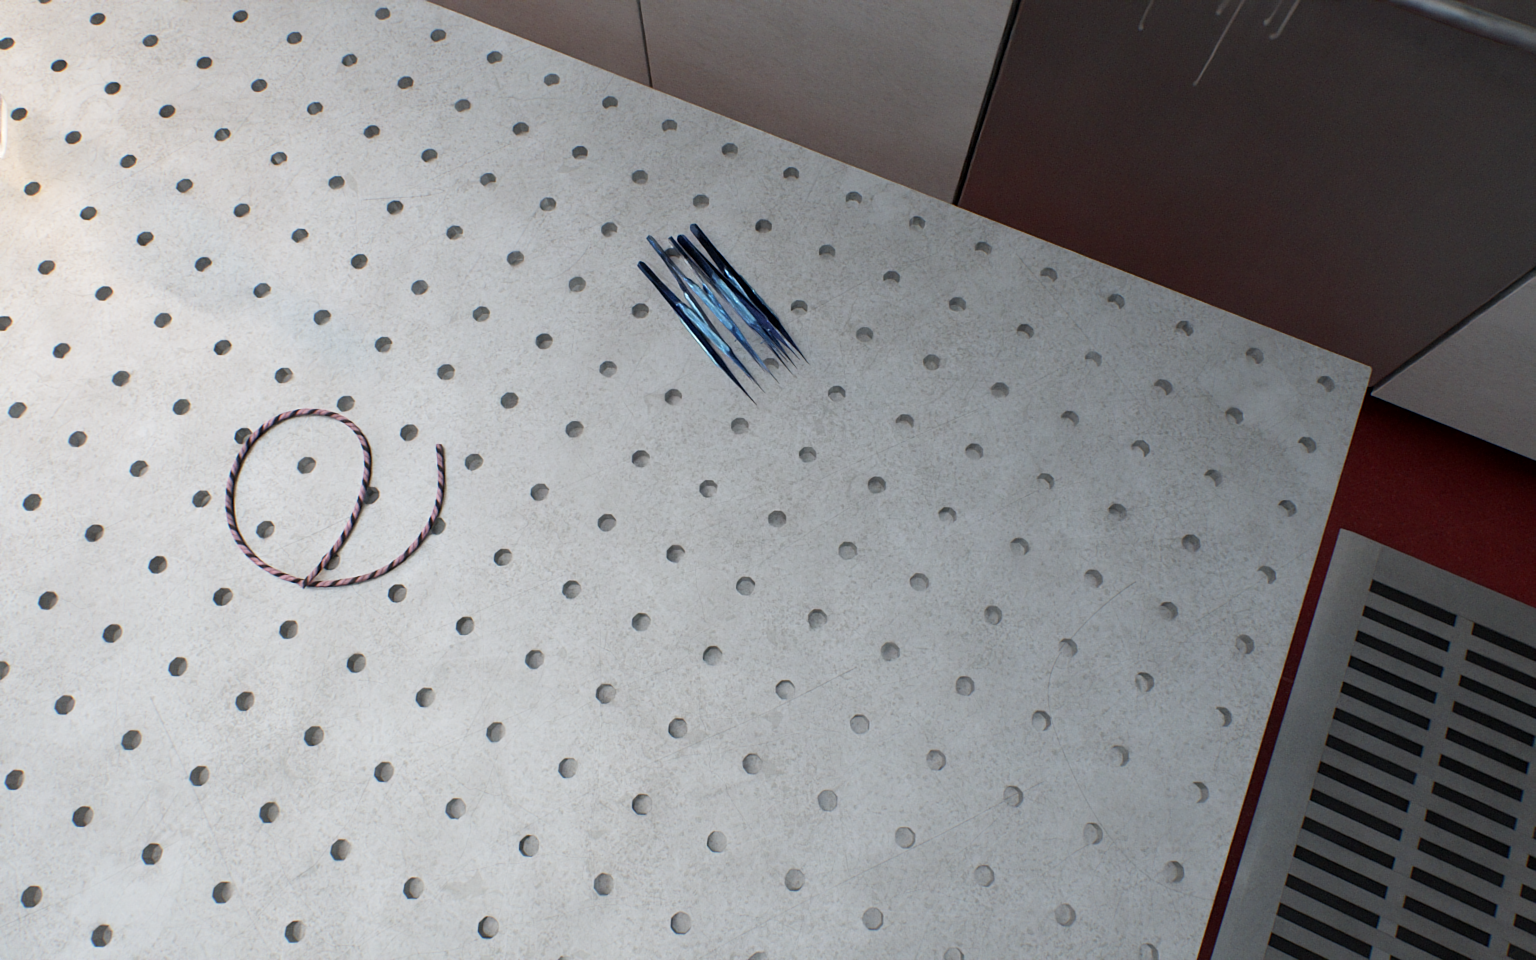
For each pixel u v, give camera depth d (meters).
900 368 0.742
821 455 0.721
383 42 0.836
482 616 0.686
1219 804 0.646
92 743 0.660
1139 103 1.127
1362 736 1.347
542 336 0.756
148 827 0.644
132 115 0.814
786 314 0.756
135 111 0.816
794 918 0.626
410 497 0.712
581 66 0.828
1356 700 1.362
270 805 0.657
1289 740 1.346
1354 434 1.487
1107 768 0.653
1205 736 0.659
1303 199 1.145
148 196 0.790
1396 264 1.169
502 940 0.622
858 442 0.724
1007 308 0.757
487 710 0.666
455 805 0.659
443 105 0.816
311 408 0.730
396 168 0.798
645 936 0.623
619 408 0.733
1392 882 1.291
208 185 0.793
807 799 0.648
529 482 0.716
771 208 0.785
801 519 0.706
